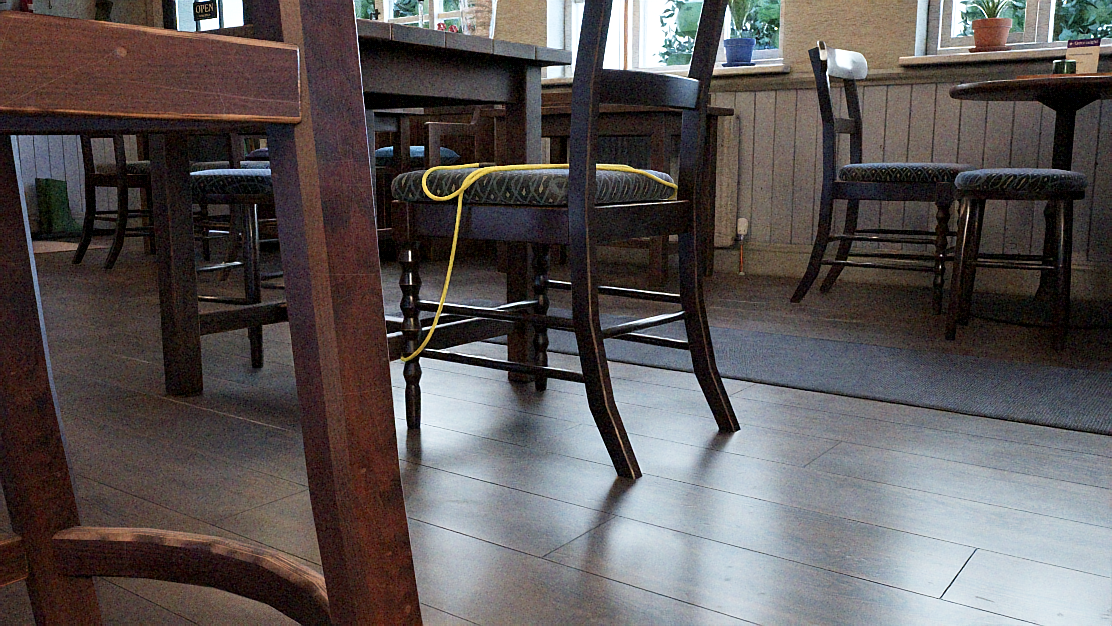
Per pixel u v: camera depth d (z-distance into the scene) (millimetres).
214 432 1813
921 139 3787
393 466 490
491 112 4157
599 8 1470
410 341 1806
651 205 1707
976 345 2652
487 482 1535
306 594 636
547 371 1633
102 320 3049
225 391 2129
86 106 349
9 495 710
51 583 727
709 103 4084
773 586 1164
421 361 2441
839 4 3906
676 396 2086
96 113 353
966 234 2673
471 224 1681
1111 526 1354
